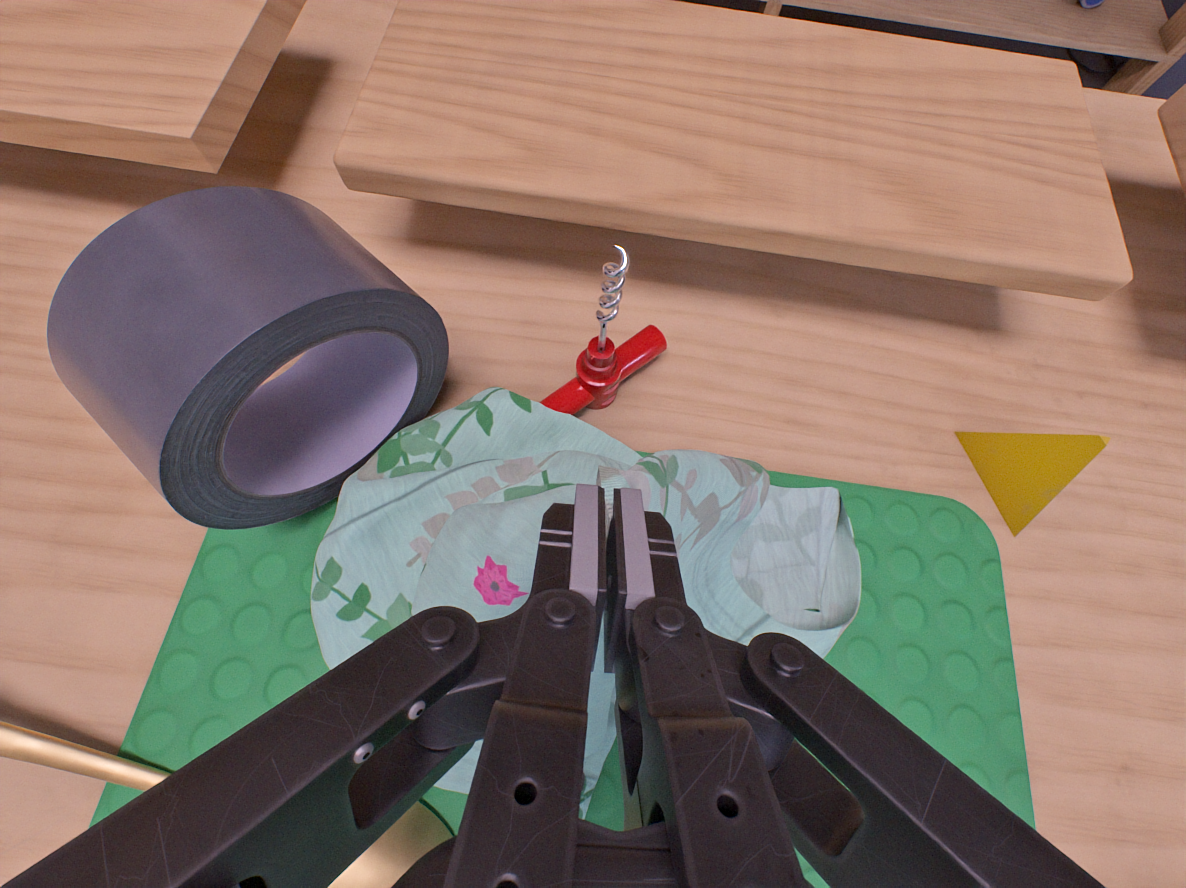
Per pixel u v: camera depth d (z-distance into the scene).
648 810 0.068
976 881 0.058
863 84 0.260
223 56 0.241
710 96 0.251
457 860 0.050
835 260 0.240
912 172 0.241
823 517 0.232
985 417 0.278
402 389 0.228
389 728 0.067
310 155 0.312
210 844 0.053
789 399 0.275
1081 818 0.216
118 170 0.301
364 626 0.208
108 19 0.245
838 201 0.232
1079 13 1.268
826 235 0.228
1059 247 0.230
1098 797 0.219
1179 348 0.300
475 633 0.080
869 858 0.069
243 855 0.055
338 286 0.158
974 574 0.245
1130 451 0.276
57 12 0.245
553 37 0.259
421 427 0.235
